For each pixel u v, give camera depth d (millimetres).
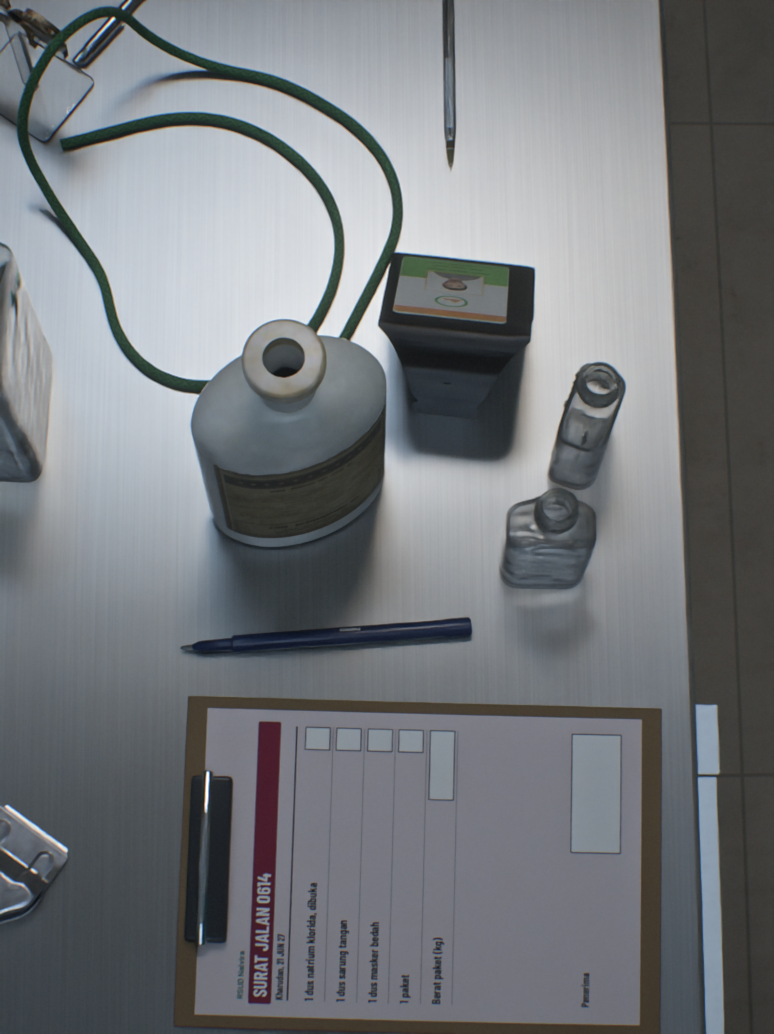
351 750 1153
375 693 1164
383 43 1254
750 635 2046
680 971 1131
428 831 1144
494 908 1135
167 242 1223
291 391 997
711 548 2065
